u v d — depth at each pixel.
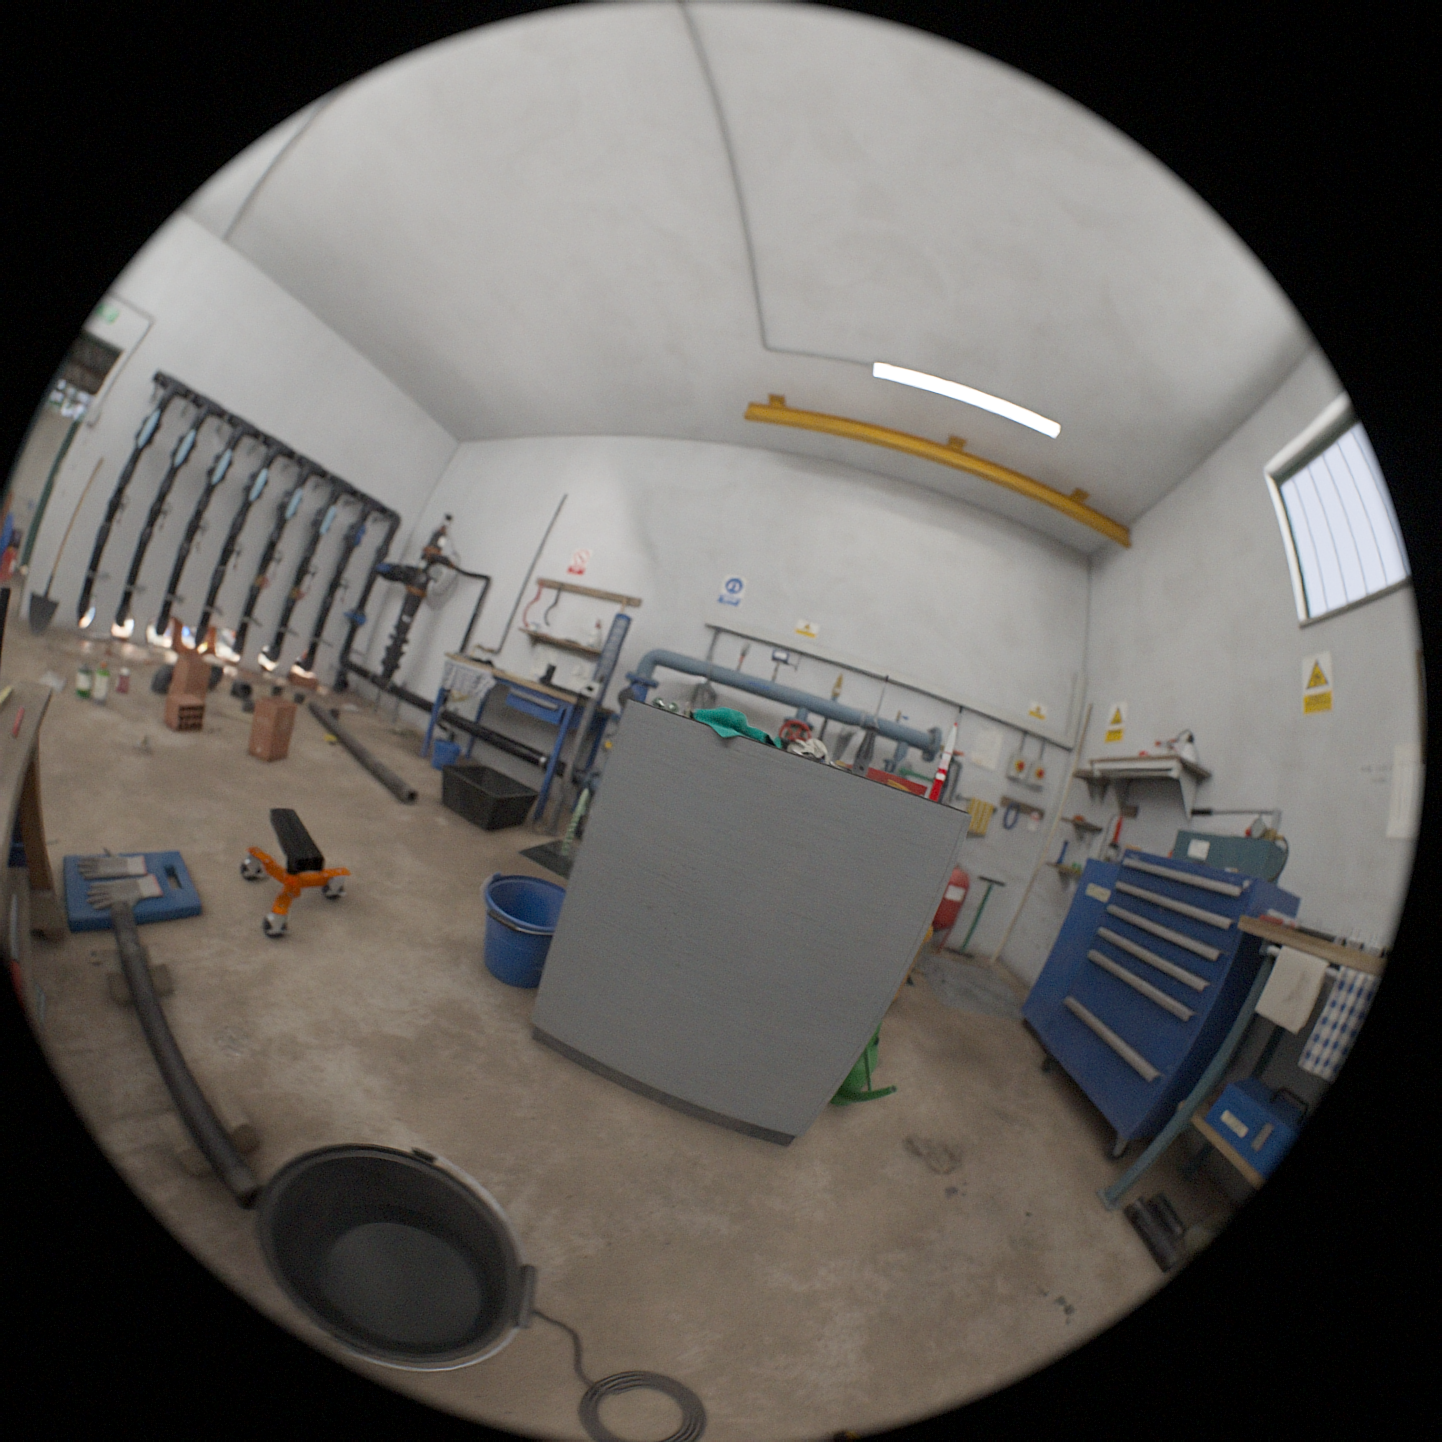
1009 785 2.361
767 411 2.414
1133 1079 0.479
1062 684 2.311
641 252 1.345
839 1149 0.639
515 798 2.101
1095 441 1.375
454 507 3.730
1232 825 0.741
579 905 0.793
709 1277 0.282
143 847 0.457
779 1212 0.446
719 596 2.943
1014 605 2.444
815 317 1.574
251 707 1.740
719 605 2.939
